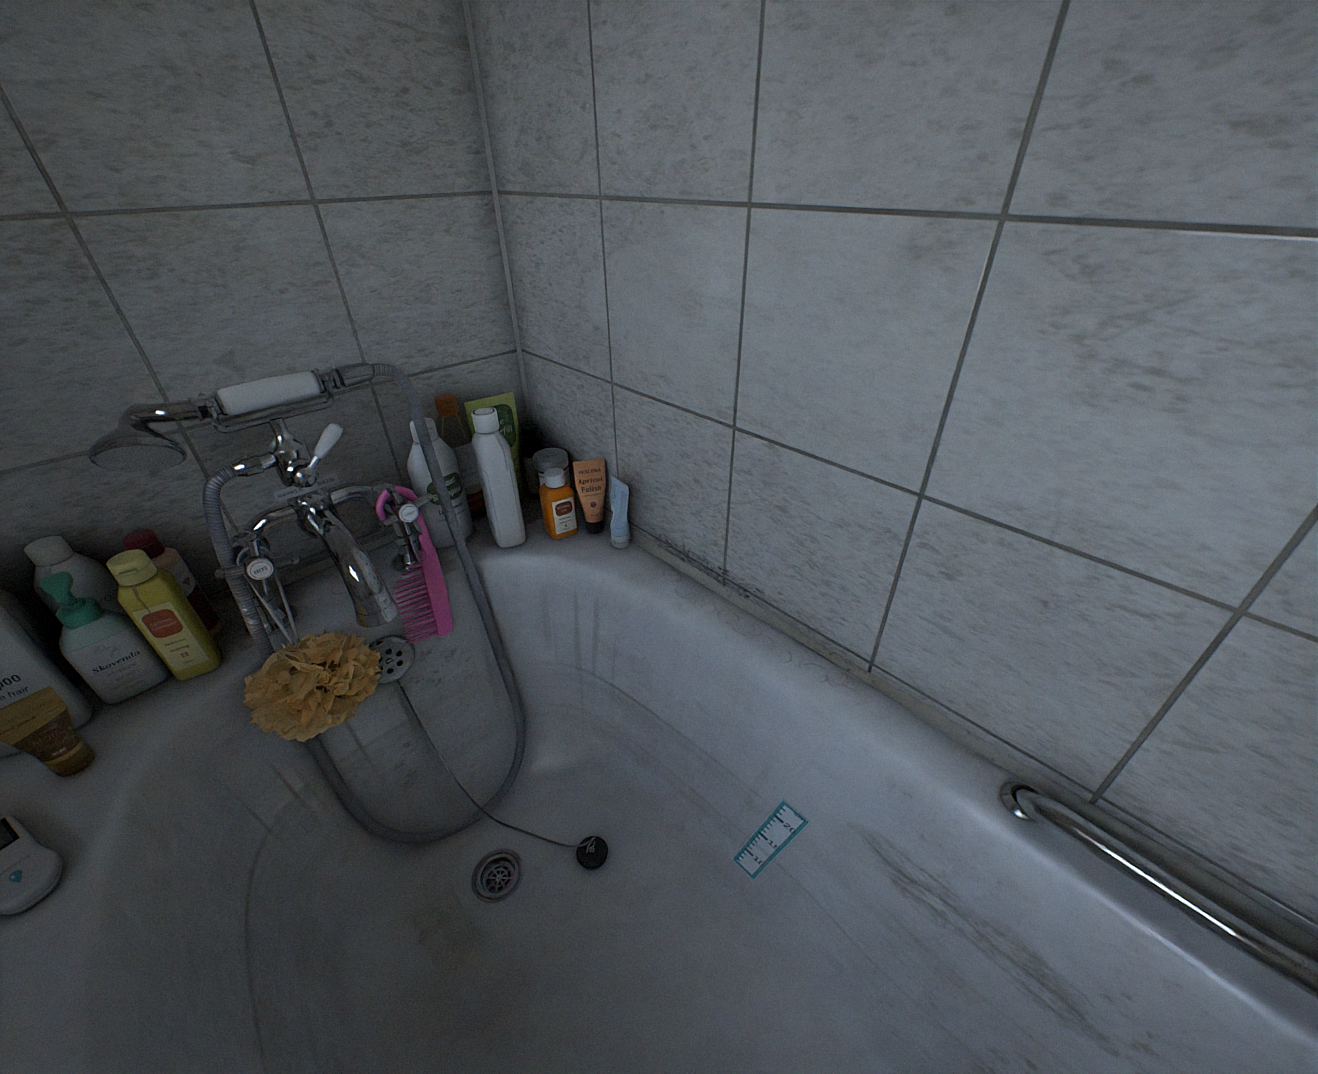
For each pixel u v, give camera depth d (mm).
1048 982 465
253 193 572
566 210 648
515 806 884
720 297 539
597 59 531
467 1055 639
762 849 702
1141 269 317
